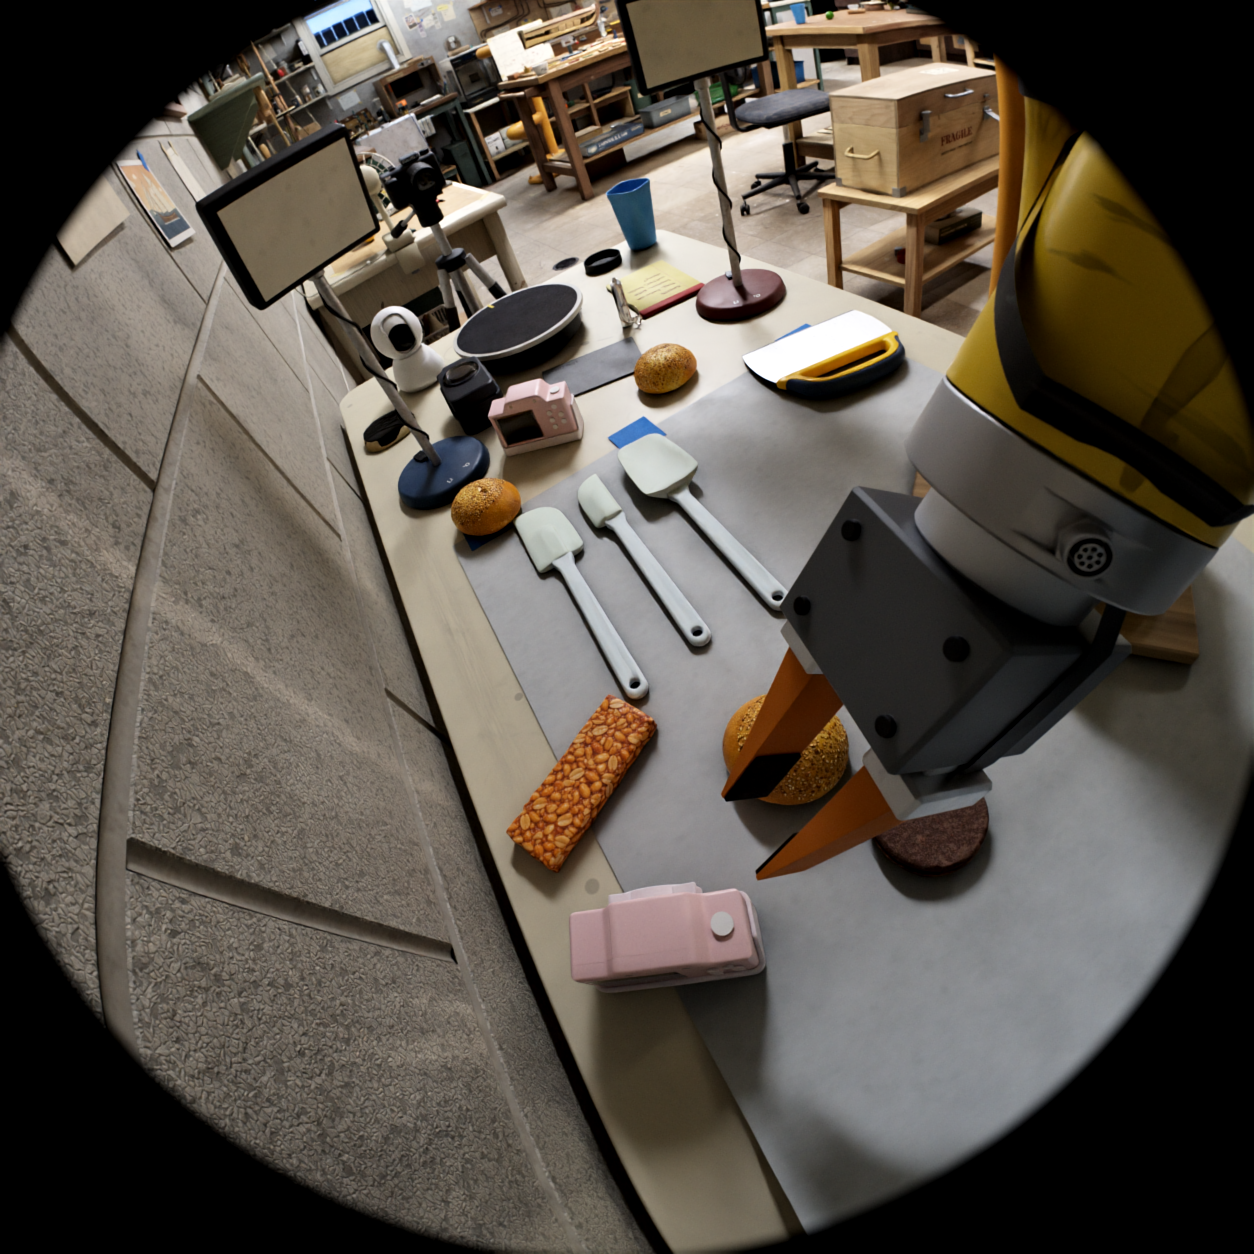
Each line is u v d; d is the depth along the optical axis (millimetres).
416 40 4364
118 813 153
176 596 241
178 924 147
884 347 579
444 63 4393
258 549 356
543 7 4561
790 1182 220
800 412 566
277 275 445
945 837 298
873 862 314
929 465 130
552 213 3740
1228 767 261
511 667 479
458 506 581
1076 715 324
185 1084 112
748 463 542
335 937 211
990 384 114
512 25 4578
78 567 187
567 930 341
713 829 352
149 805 163
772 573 457
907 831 306
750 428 573
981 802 302
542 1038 315
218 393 437
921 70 1551
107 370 277
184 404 367
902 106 1393
